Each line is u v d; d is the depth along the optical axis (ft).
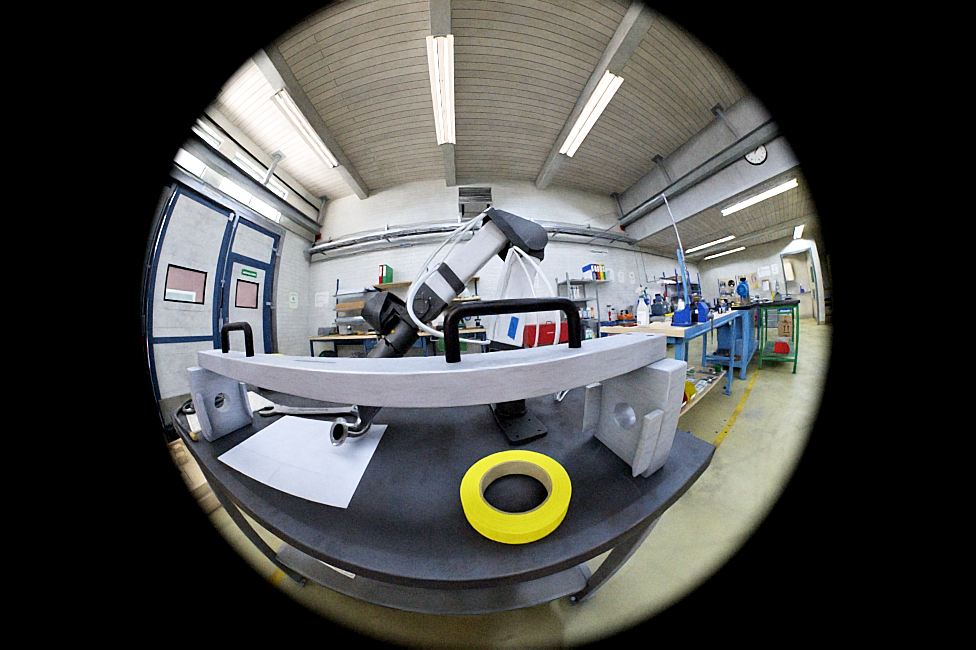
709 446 0.297
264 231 4.616
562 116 5.302
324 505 0.273
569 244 10.739
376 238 8.976
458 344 0.492
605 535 0.213
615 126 5.058
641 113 3.670
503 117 5.699
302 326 8.060
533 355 0.495
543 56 2.406
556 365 0.429
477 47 2.184
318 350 8.617
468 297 9.133
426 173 9.275
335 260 9.035
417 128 5.809
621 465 0.475
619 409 0.626
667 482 0.285
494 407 1.199
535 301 0.512
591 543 0.204
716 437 1.483
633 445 0.467
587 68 2.488
